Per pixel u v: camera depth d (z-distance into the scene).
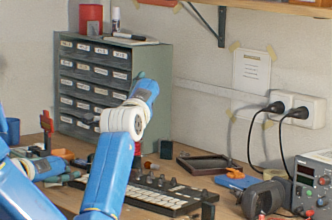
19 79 2.494
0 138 1.271
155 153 2.381
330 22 2.050
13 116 2.506
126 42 2.304
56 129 2.634
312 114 2.076
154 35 2.553
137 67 2.276
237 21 2.284
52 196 1.932
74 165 2.195
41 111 2.577
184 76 2.479
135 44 2.302
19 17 2.449
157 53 2.319
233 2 1.926
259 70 2.244
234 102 2.333
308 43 2.111
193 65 2.442
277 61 2.197
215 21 2.347
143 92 1.662
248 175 2.128
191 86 2.439
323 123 2.101
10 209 1.261
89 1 2.623
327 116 2.101
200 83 2.408
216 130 2.411
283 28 2.165
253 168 2.185
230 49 2.314
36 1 2.480
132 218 1.806
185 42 2.453
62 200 1.906
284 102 2.139
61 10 2.553
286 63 2.175
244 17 2.262
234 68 2.313
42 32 2.519
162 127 2.394
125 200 1.902
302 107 2.086
